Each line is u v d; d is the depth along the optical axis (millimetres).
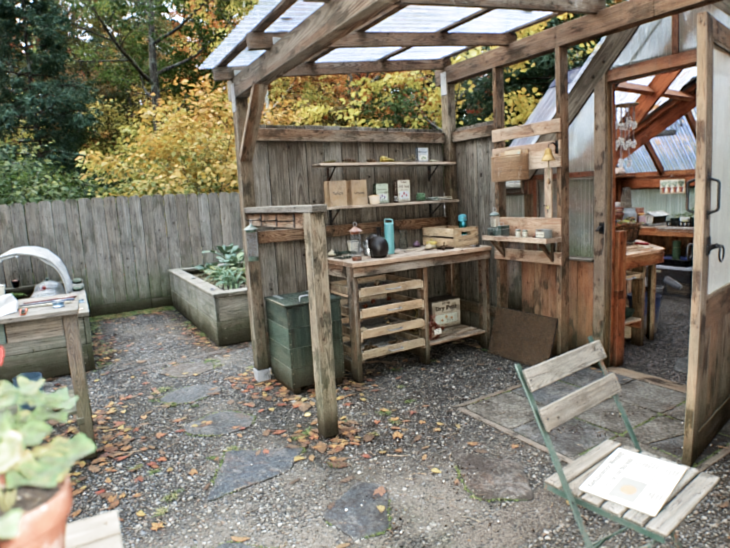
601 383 1563
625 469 1436
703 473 1393
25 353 3890
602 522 1924
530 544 1828
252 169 3529
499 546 1827
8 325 2398
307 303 3394
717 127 2156
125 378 3917
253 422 2999
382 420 2959
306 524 2023
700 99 2010
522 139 5584
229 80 3443
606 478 1398
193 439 2823
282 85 16864
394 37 3184
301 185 3823
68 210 6041
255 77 3039
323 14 2220
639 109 3942
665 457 2345
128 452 2684
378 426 2891
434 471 2365
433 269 4550
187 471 2480
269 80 3003
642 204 6478
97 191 7762
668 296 5779
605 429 2672
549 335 3637
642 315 3999
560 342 3614
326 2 2167
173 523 2062
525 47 3565
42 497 644
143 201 6475
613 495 1316
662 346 4000
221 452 2665
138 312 6404
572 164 3625
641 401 2988
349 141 3957
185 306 5904
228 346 4685
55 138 15176
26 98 13566
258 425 2966
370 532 1948
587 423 2755
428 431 2798
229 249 6514
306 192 3850
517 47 3627
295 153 3774
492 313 4229
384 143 4164
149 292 6618
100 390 3669
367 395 3357
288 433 2850
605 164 3374
